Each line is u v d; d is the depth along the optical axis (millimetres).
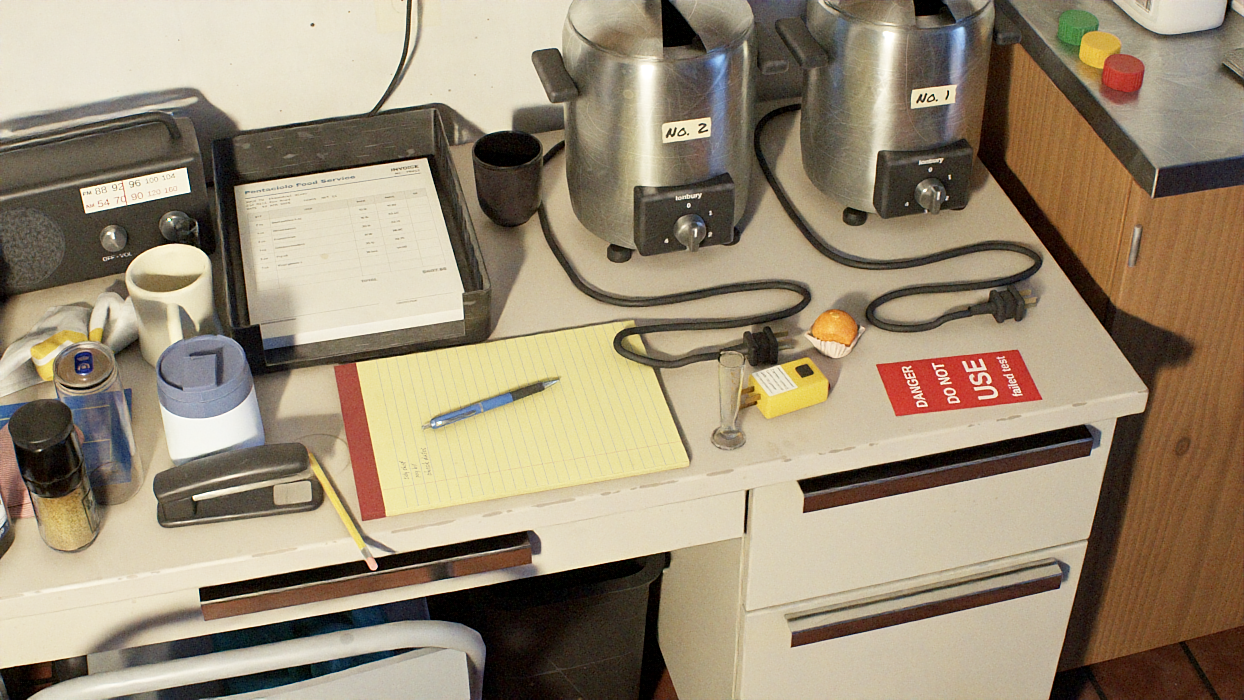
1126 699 2335
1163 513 2093
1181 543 2140
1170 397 1965
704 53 1711
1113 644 2236
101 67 1882
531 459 1624
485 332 1760
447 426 1660
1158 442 2009
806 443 1648
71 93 1892
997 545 1817
